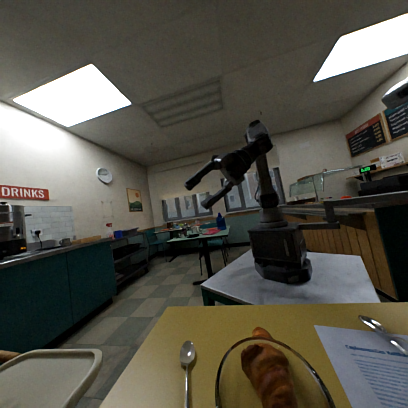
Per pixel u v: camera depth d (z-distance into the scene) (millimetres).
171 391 221
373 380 197
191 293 1710
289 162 3241
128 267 2653
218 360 256
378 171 2345
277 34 1331
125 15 1057
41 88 1480
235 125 2701
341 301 394
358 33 1434
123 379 249
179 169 3791
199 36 1253
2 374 292
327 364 224
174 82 1644
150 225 3729
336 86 2108
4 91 1451
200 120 2394
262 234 603
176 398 212
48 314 1165
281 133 3297
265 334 255
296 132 3231
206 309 395
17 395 248
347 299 398
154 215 3918
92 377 257
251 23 1220
